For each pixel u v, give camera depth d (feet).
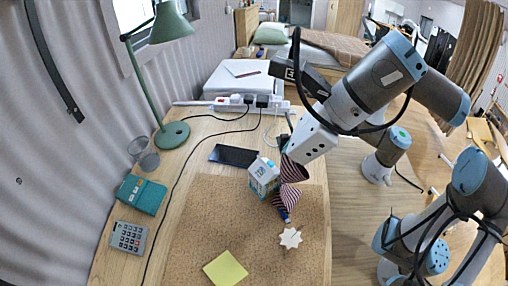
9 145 0.401
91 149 1.278
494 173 0.233
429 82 0.476
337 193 1.771
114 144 1.597
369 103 0.552
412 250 0.689
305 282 1.056
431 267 0.624
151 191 1.509
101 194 1.400
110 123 1.506
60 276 0.679
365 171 1.859
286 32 7.910
